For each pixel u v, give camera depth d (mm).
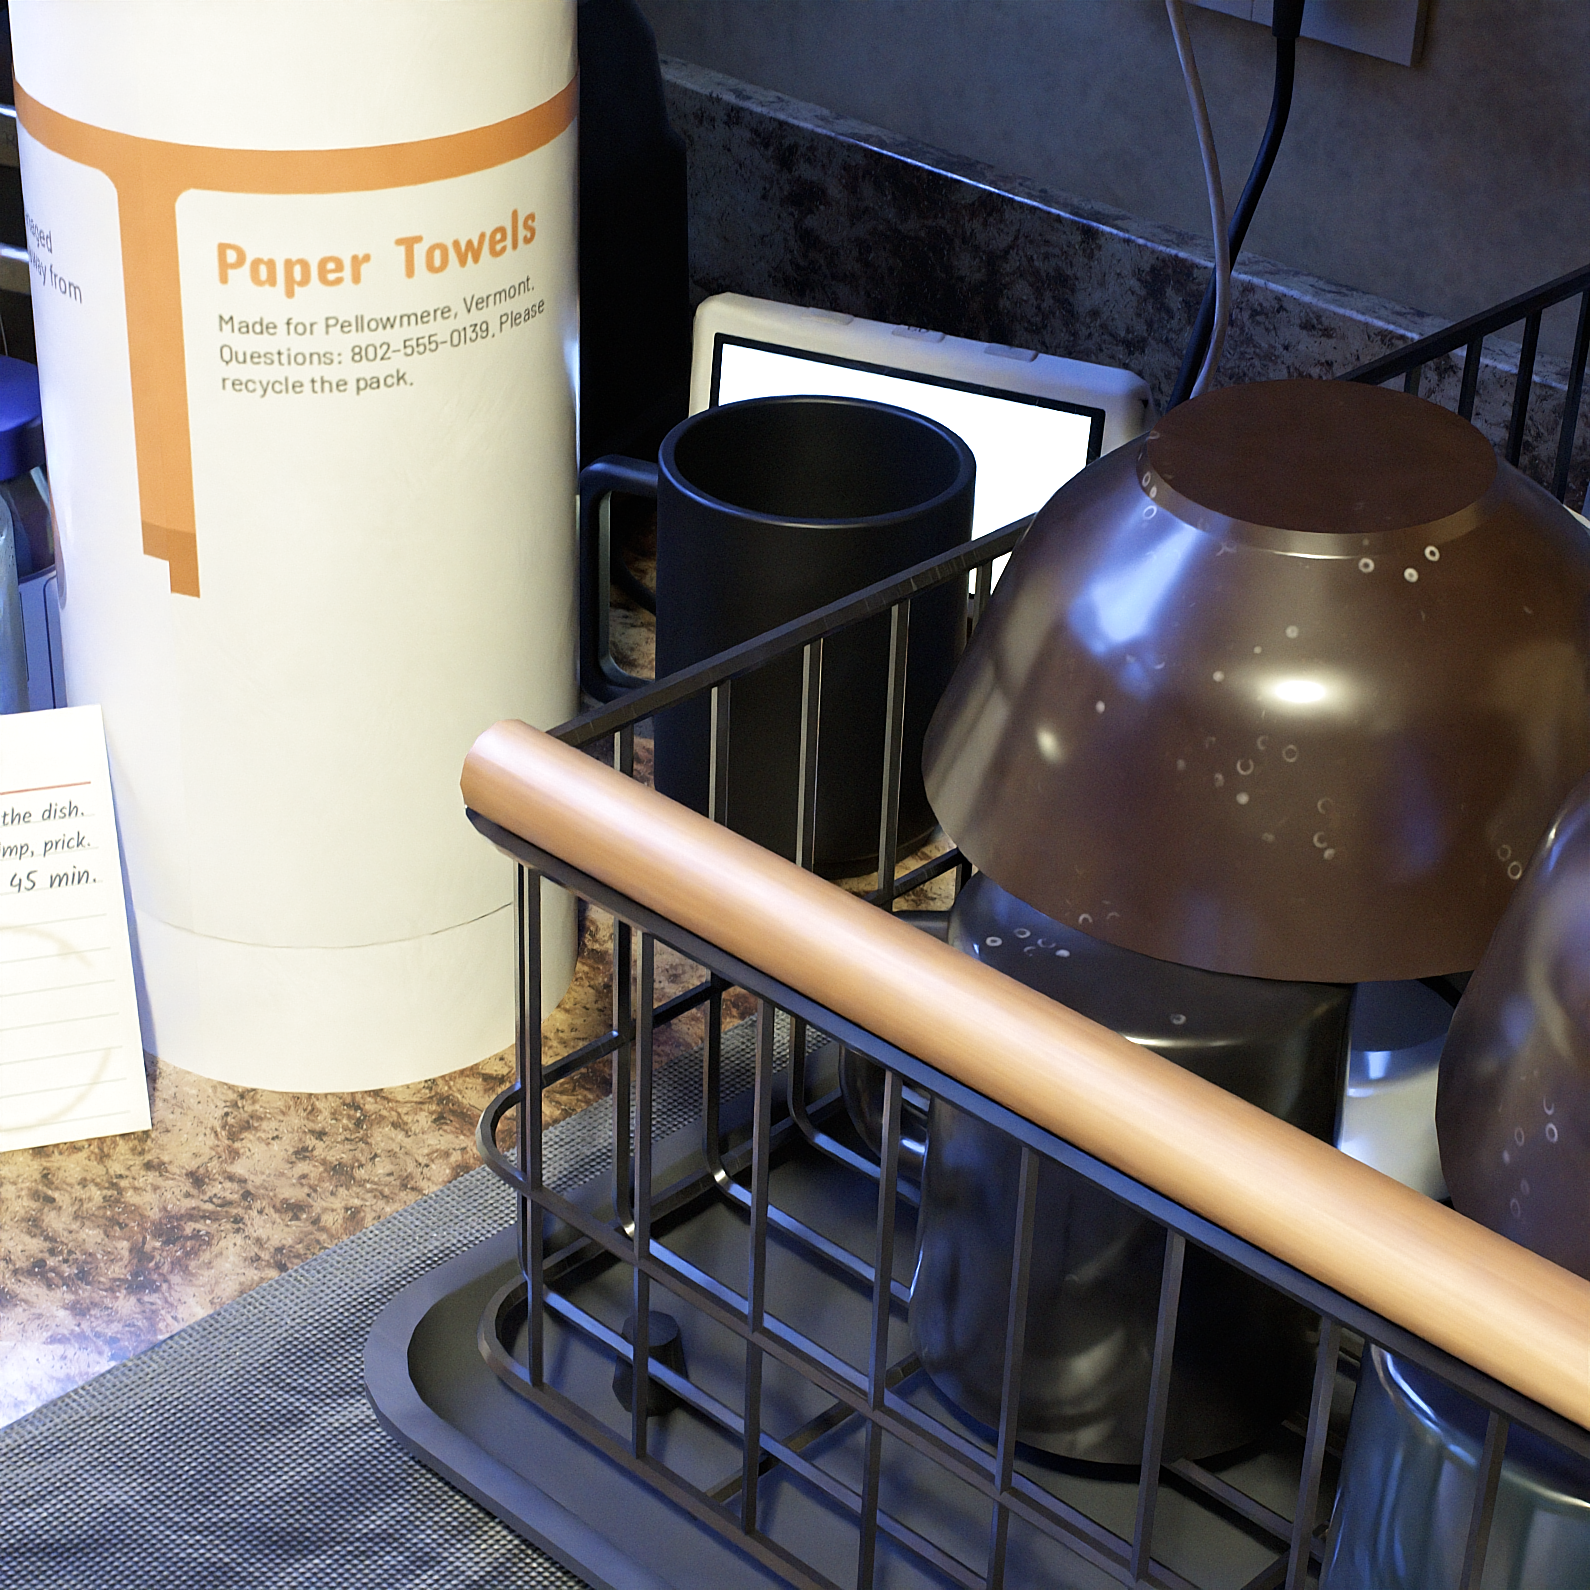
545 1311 726
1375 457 653
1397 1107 719
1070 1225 637
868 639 862
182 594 748
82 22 692
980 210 1095
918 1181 775
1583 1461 480
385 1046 808
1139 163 1068
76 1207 769
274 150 692
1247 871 626
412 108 696
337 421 724
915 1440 590
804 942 554
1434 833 624
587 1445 693
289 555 738
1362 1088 726
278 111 688
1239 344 1039
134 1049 793
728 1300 701
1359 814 622
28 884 781
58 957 785
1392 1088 721
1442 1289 480
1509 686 626
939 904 895
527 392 750
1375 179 1006
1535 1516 514
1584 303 887
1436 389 993
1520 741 628
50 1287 744
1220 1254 517
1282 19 980
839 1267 747
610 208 1035
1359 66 996
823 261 1154
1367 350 1005
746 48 1173
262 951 792
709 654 873
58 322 738
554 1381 710
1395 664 620
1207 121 944
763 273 1177
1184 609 631
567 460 779
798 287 1168
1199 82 936
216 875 783
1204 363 1051
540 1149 644
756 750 879
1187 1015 619
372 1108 806
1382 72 991
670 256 1080
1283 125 999
